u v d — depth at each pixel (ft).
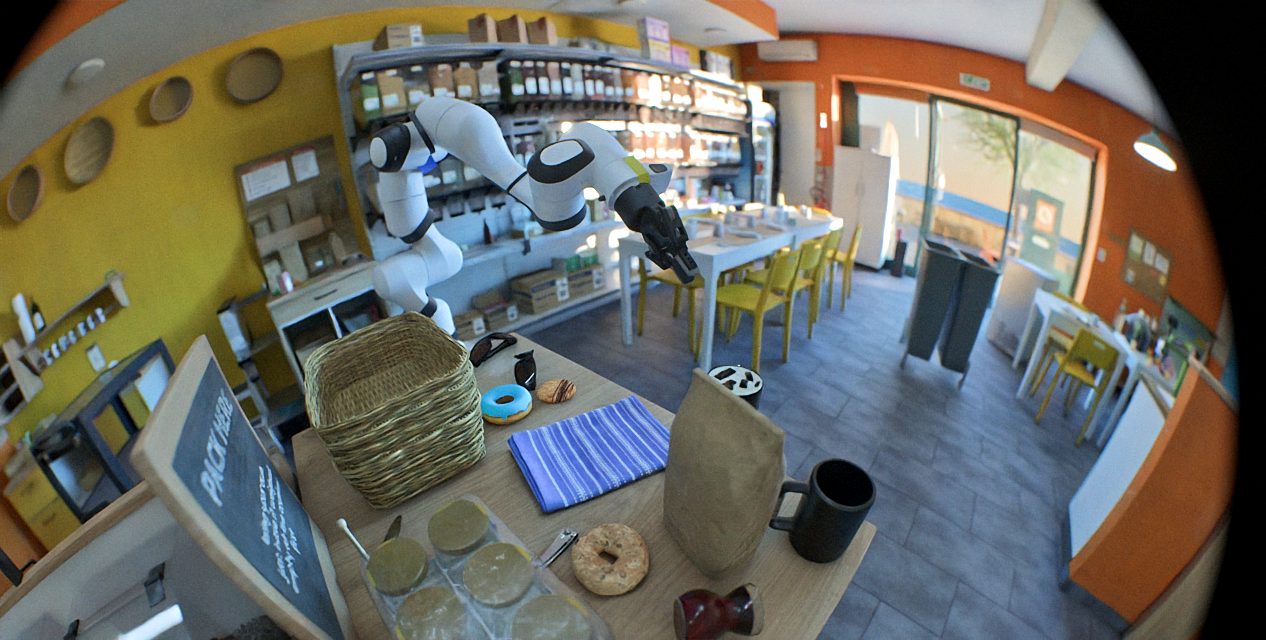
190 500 0.565
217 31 2.859
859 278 12.291
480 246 8.905
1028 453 4.439
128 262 4.166
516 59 6.213
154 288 4.833
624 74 7.901
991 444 4.884
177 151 3.993
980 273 4.911
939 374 6.862
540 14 7.234
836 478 1.349
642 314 8.905
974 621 2.757
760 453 1.019
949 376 6.755
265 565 0.803
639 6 7.009
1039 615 2.313
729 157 12.082
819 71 10.096
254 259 6.251
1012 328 6.927
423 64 5.244
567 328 9.994
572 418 2.156
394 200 2.573
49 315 2.915
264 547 0.861
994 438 4.977
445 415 1.736
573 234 9.251
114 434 3.913
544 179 1.864
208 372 0.959
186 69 3.142
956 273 5.343
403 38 4.881
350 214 7.275
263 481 1.136
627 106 8.308
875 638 3.109
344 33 4.972
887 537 4.093
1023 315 6.401
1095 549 1.861
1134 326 2.590
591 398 2.402
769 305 6.646
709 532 1.233
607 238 12.043
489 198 9.060
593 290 10.898
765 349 8.285
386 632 1.269
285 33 4.159
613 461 1.887
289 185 6.017
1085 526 2.319
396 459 1.661
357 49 5.260
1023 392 5.552
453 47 5.392
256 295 6.484
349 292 6.570
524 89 6.750
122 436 4.053
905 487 4.663
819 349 8.119
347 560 1.550
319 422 1.627
